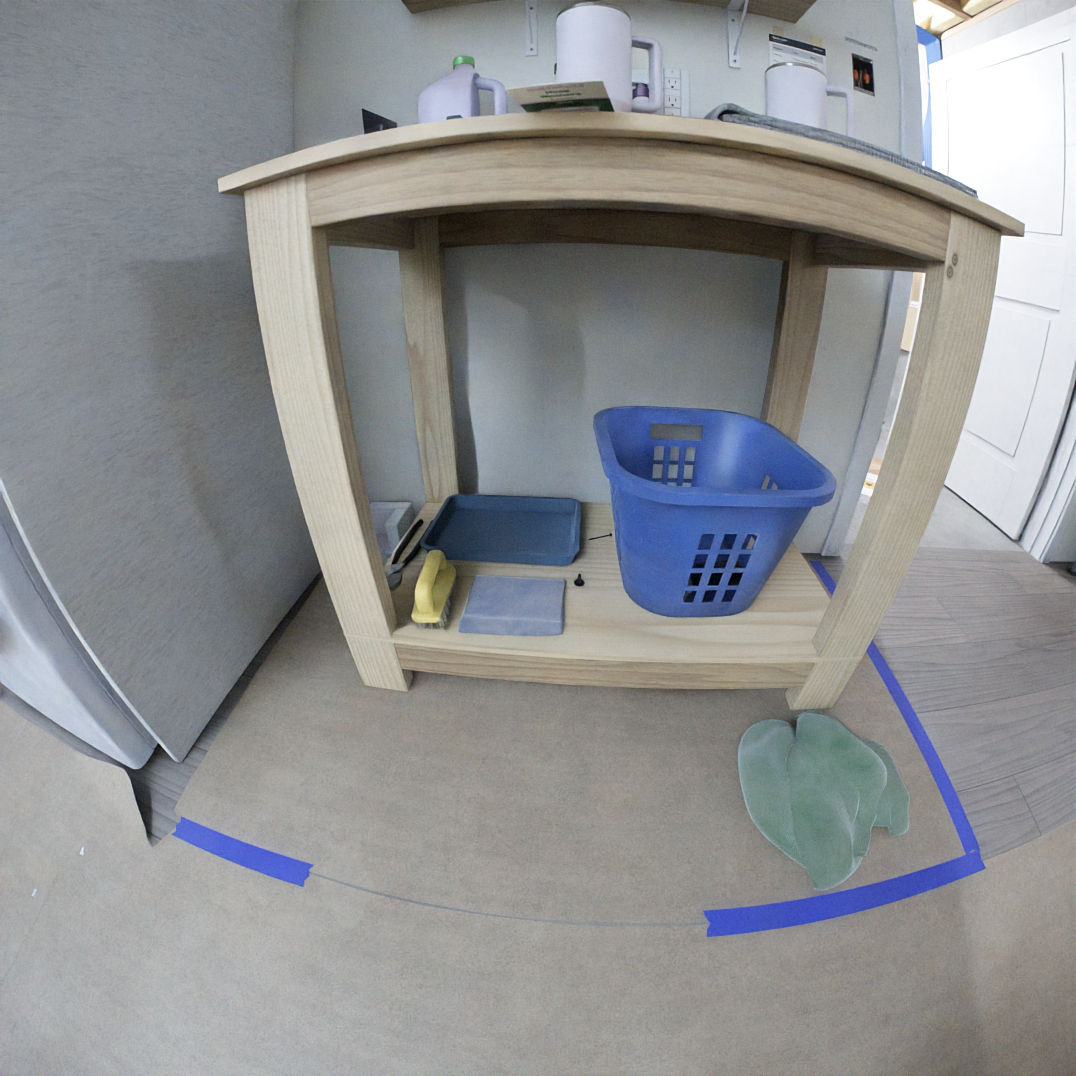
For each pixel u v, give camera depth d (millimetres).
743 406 937
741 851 492
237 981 305
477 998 344
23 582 346
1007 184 827
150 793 504
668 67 580
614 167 332
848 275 749
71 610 392
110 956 259
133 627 501
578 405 980
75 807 431
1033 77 459
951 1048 167
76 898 305
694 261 790
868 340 813
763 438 791
